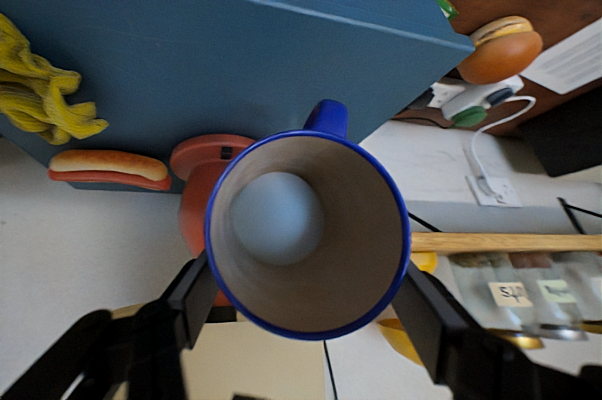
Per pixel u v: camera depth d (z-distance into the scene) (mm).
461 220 560
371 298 89
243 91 187
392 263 91
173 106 201
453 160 643
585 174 564
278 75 173
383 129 634
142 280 369
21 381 56
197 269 98
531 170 699
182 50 152
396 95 195
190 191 239
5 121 215
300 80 178
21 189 386
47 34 140
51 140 201
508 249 369
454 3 352
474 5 356
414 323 79
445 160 636
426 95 462
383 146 607
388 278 89
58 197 392
